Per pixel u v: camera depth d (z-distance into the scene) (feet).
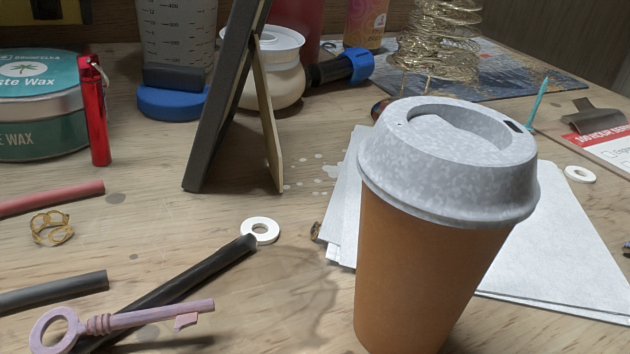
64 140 1.199
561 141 1.591
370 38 2.091
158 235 1.007
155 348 0.778
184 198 1.124
